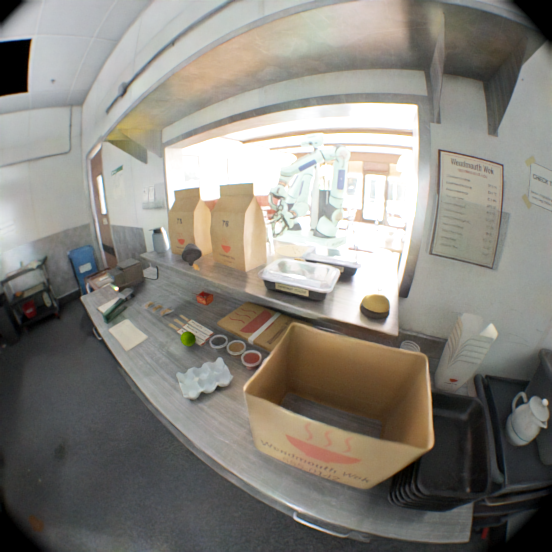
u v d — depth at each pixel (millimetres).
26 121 1076
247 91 609
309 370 441
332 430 206
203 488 694
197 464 830
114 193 1545
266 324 777
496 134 257
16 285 1538
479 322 377
